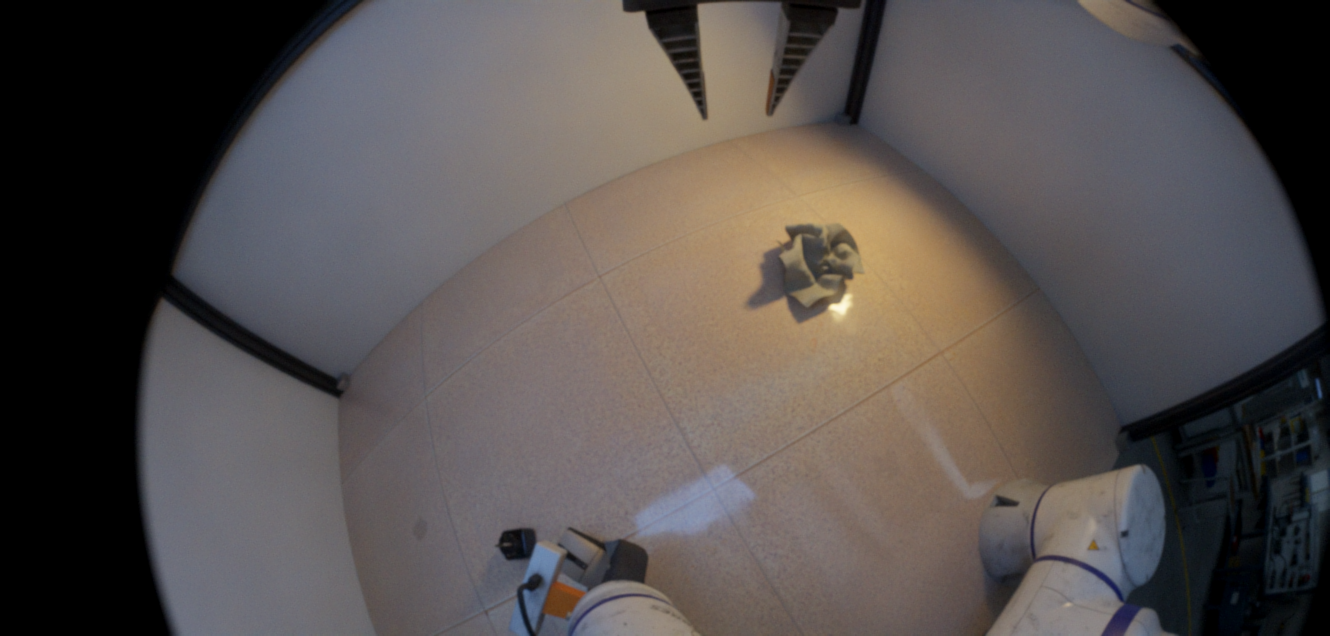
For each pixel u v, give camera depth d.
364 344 0.574
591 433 0.538
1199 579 0.971
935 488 0.508
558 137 0.516
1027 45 0.193
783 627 0.460
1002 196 0.567
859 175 0.707
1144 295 0.340
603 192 0.697
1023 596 0.288
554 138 0.513
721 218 0.655
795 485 0.514
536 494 0.513
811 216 0.657
